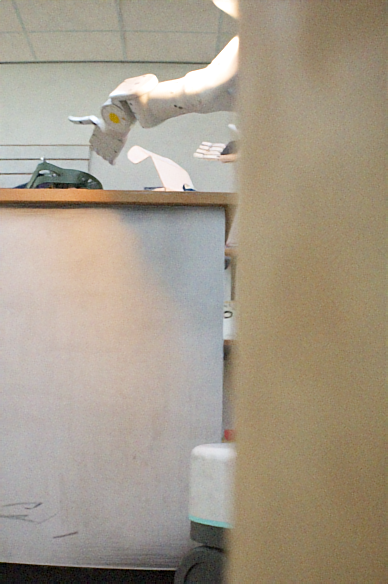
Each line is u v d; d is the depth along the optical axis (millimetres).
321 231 199
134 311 1628
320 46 205
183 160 4571
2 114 4582
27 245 1642
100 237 1650
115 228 1654
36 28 4159
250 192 261
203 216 1664
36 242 1643
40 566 1557
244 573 242
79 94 4617
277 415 219
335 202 194
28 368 1602
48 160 4522
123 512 1562
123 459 1580
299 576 195
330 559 181
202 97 1395
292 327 213
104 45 4402
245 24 281
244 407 257
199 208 1667
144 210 1662
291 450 207
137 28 4185
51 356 1607
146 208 1663
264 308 237
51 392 1596
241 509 253
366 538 169
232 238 4508
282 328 219
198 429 1594
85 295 1629
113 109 1536
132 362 1611
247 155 269
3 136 4560
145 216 1660
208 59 4595
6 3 3848
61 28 4169
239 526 255
